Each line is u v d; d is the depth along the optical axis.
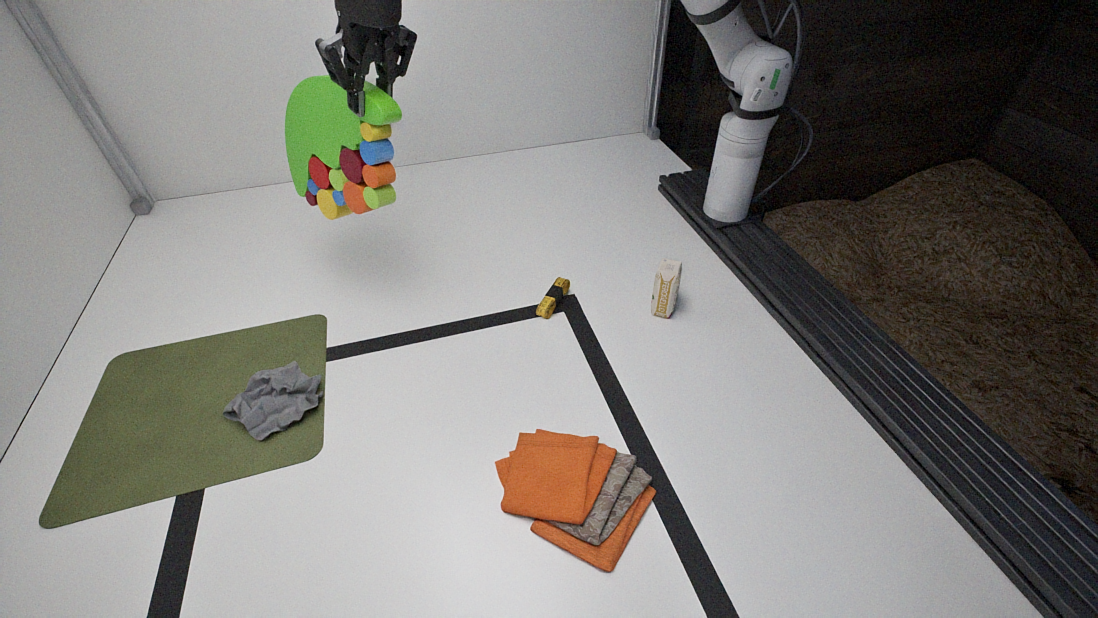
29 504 0.652
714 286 0.976
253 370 0.815
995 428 1.761
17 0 0.901
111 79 1.030
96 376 0.807
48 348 0.822
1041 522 0.603
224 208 1.176
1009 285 2.221
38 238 0.851
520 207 1.184
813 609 0.566
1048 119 2.317
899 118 2.334
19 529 0.628
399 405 0.768
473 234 1.102
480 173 1.304
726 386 0.797
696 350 0.853
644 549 0.613
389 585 0.582
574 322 0.901
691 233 1.108
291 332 0.878
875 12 1.950
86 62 1.001
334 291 0.961
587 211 1.172
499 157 1.370
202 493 0.663
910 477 0.684
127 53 1.012
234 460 0.697
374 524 0.634
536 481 0.659
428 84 1.226
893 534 0.627
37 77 0.933
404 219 1.145
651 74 1.364
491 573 0.592
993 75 2.338
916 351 2.026
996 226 2.326
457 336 0.875
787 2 1.818
